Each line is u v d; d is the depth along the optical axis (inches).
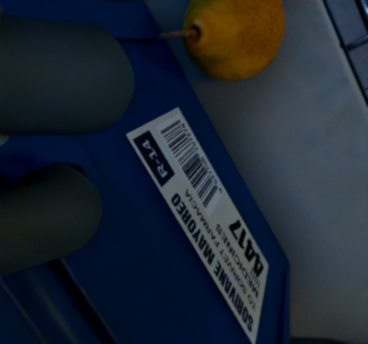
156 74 10.19
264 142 12.23
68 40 2.52
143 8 11.45
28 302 3.91
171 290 6.10
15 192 2.93
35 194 2.97
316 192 12.18
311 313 14.35
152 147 7.94
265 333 9.28
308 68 10.70
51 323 3.97
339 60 10.28
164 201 7.74
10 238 2.84
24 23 2.43
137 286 5.51
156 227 7.08
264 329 9.33
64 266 4.65
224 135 12.76
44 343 4.11
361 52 39.82
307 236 13.01
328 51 10.30
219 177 11.05
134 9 10.77
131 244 5.73
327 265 13.15
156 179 7.52
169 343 5.61
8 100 2.39
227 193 11.07
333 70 10.45
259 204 13.31
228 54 8.73
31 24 2.46
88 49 2.57
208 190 9.55
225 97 12.16
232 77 9.91
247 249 10.16
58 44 2.48
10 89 2.36
